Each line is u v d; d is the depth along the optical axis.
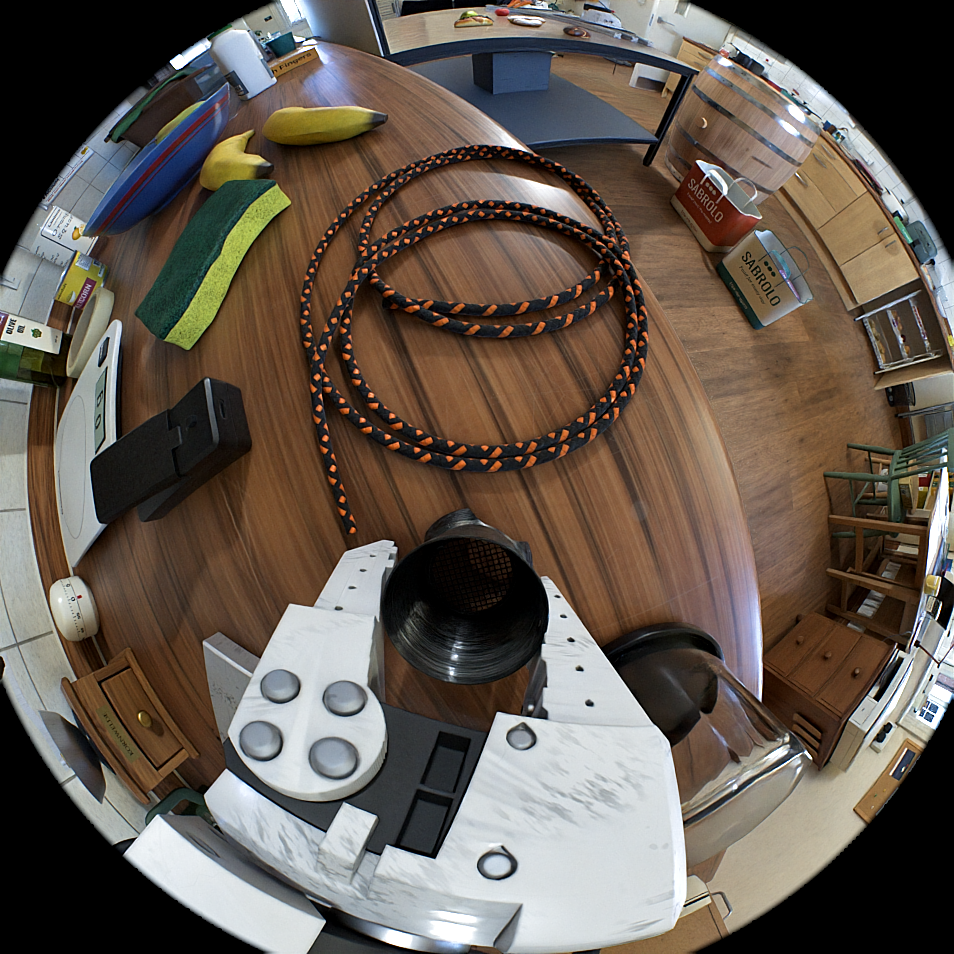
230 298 0.120
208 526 0.121
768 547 0.986
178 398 0.122
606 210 0.113
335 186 0.118
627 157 0.984
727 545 0.113
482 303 0.116
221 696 0.106
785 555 0.981
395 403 0.117
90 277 0.101
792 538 0.979
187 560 0.122
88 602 0.120
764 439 0.983
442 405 0.117
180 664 0.125
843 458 0.955
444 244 0.116
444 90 0.115
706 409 0.113
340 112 0.091
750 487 0.989
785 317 0.965
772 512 0.984
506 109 0.776
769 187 0.602
